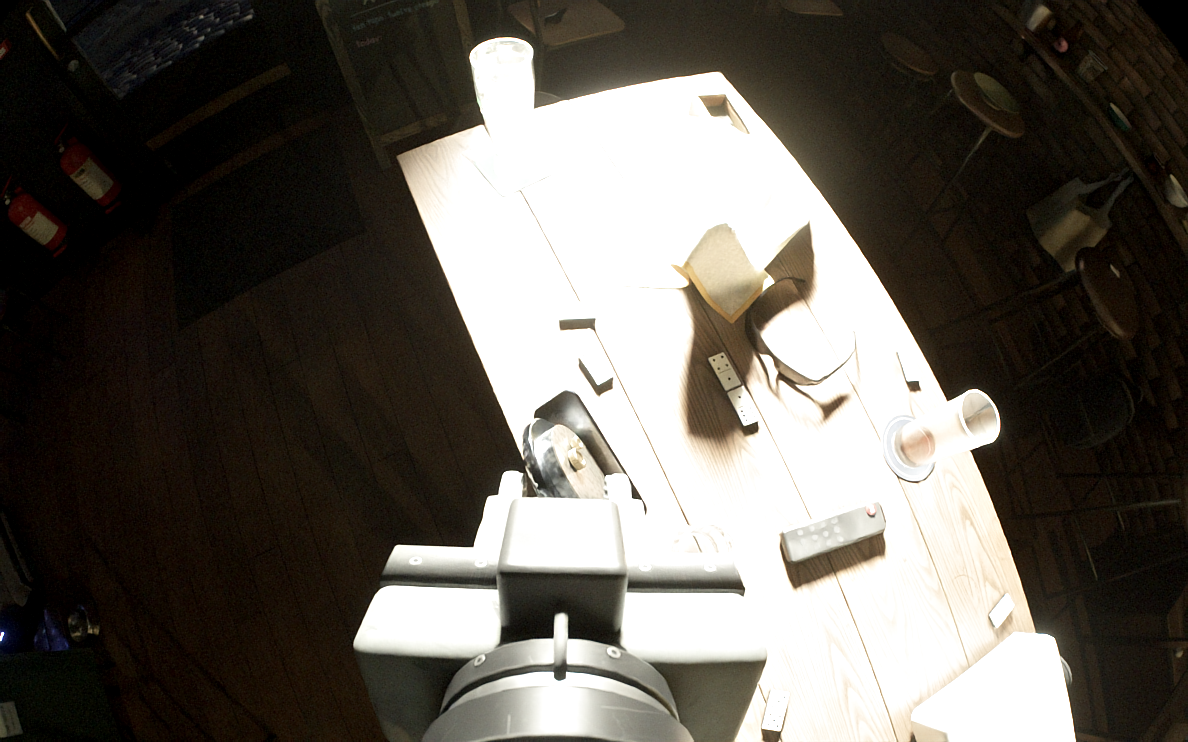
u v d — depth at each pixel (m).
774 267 0.659
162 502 1.592
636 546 0.188
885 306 0.655
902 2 1.393
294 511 1.597
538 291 0.645
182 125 1.502
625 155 0.684
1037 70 1.048
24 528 1.558
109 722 1.340
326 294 1.715
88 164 1.244
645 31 1.975
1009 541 1.626
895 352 0.645
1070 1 0.629
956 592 0.597
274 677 1.516
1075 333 1.574
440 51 1.441
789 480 0.614
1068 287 1.227
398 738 0.142
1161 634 1.172
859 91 1.959
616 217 0.665
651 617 0.136
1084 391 1.491
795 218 0.610
